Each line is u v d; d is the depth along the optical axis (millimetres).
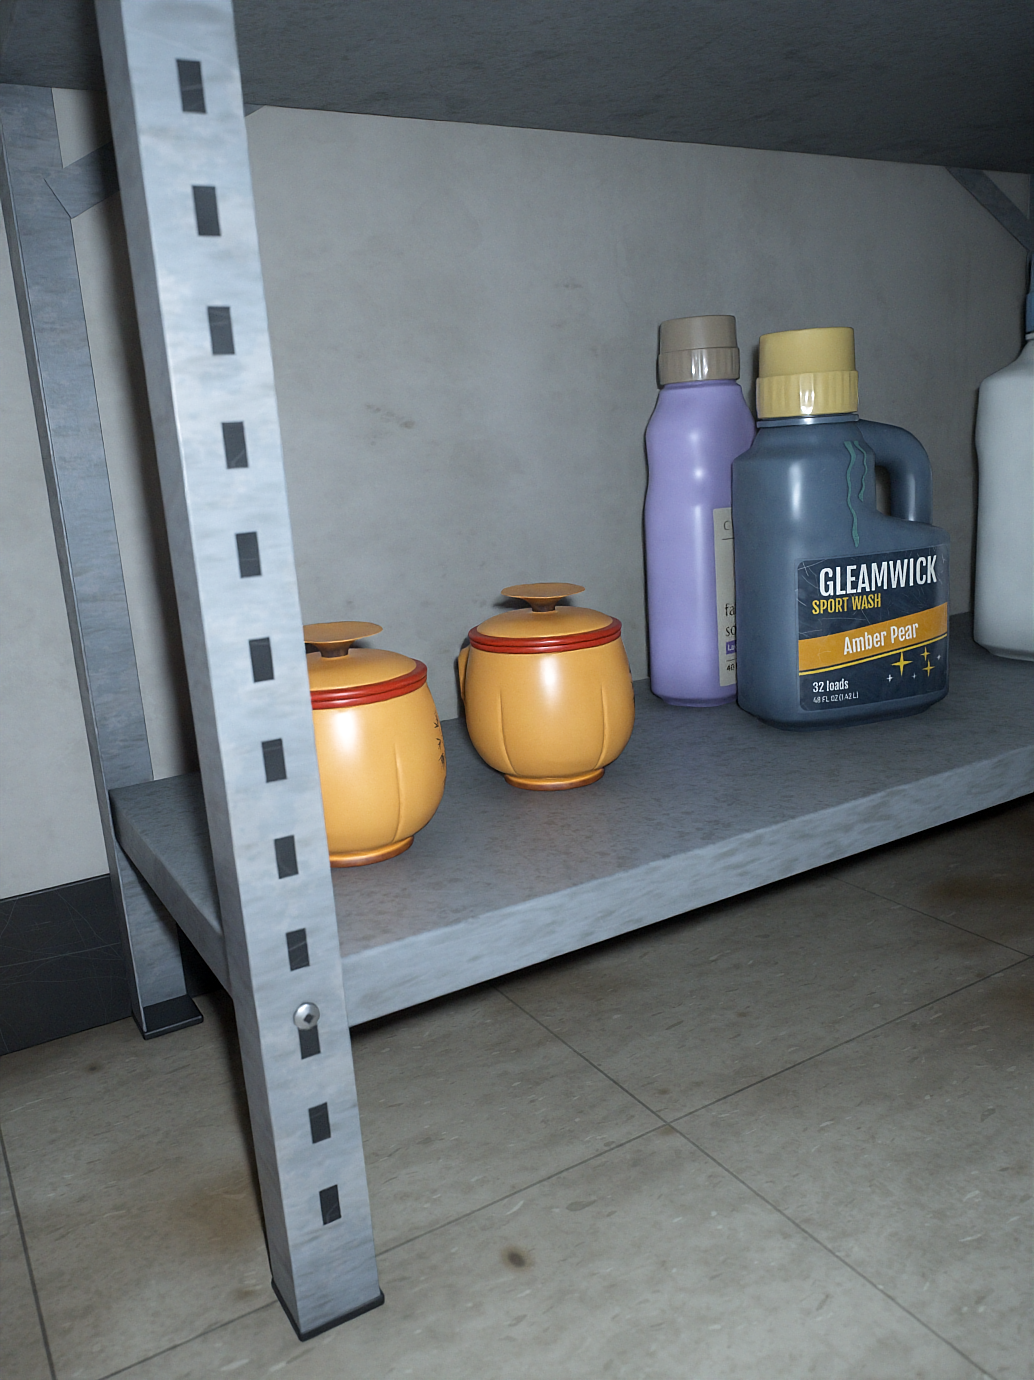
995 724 697
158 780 706
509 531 824
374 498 765
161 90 350
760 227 898
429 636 804
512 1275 482
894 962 733
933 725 705
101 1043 701
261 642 396
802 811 567
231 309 372
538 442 825
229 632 390
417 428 773
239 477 383
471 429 795
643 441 873
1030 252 1060
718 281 885
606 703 608
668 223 852
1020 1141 545
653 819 571
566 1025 684
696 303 878
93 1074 666
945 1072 607
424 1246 503
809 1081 608
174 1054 682
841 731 706
